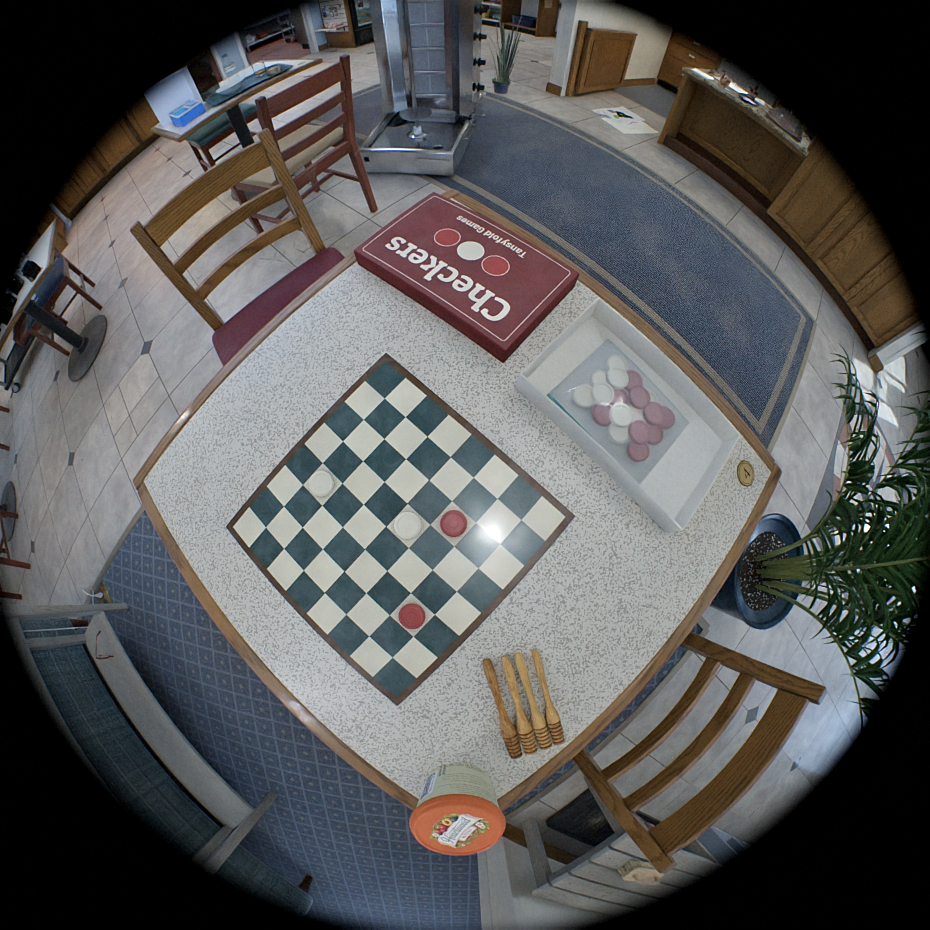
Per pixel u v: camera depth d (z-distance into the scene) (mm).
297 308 554
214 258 1494
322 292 558
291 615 455
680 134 1702
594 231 1491
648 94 2017
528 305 508
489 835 289
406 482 488
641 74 1919
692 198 1595
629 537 476
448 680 439
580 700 429
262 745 1034
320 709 426
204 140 1179
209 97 862
